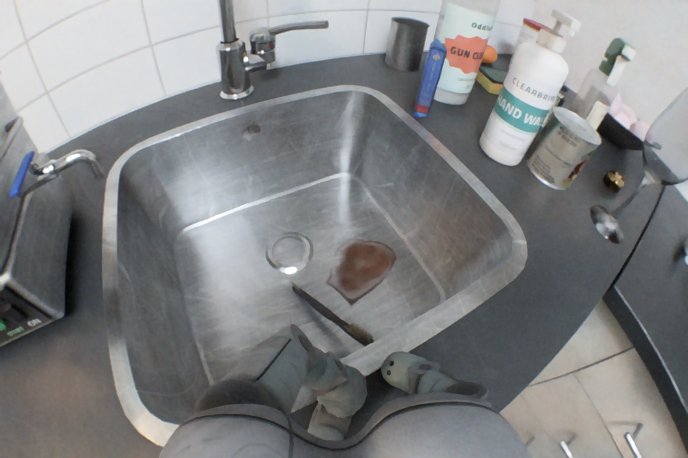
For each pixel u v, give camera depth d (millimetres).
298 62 492
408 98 441
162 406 186
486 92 504
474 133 402
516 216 310
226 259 440
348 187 553
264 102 396
